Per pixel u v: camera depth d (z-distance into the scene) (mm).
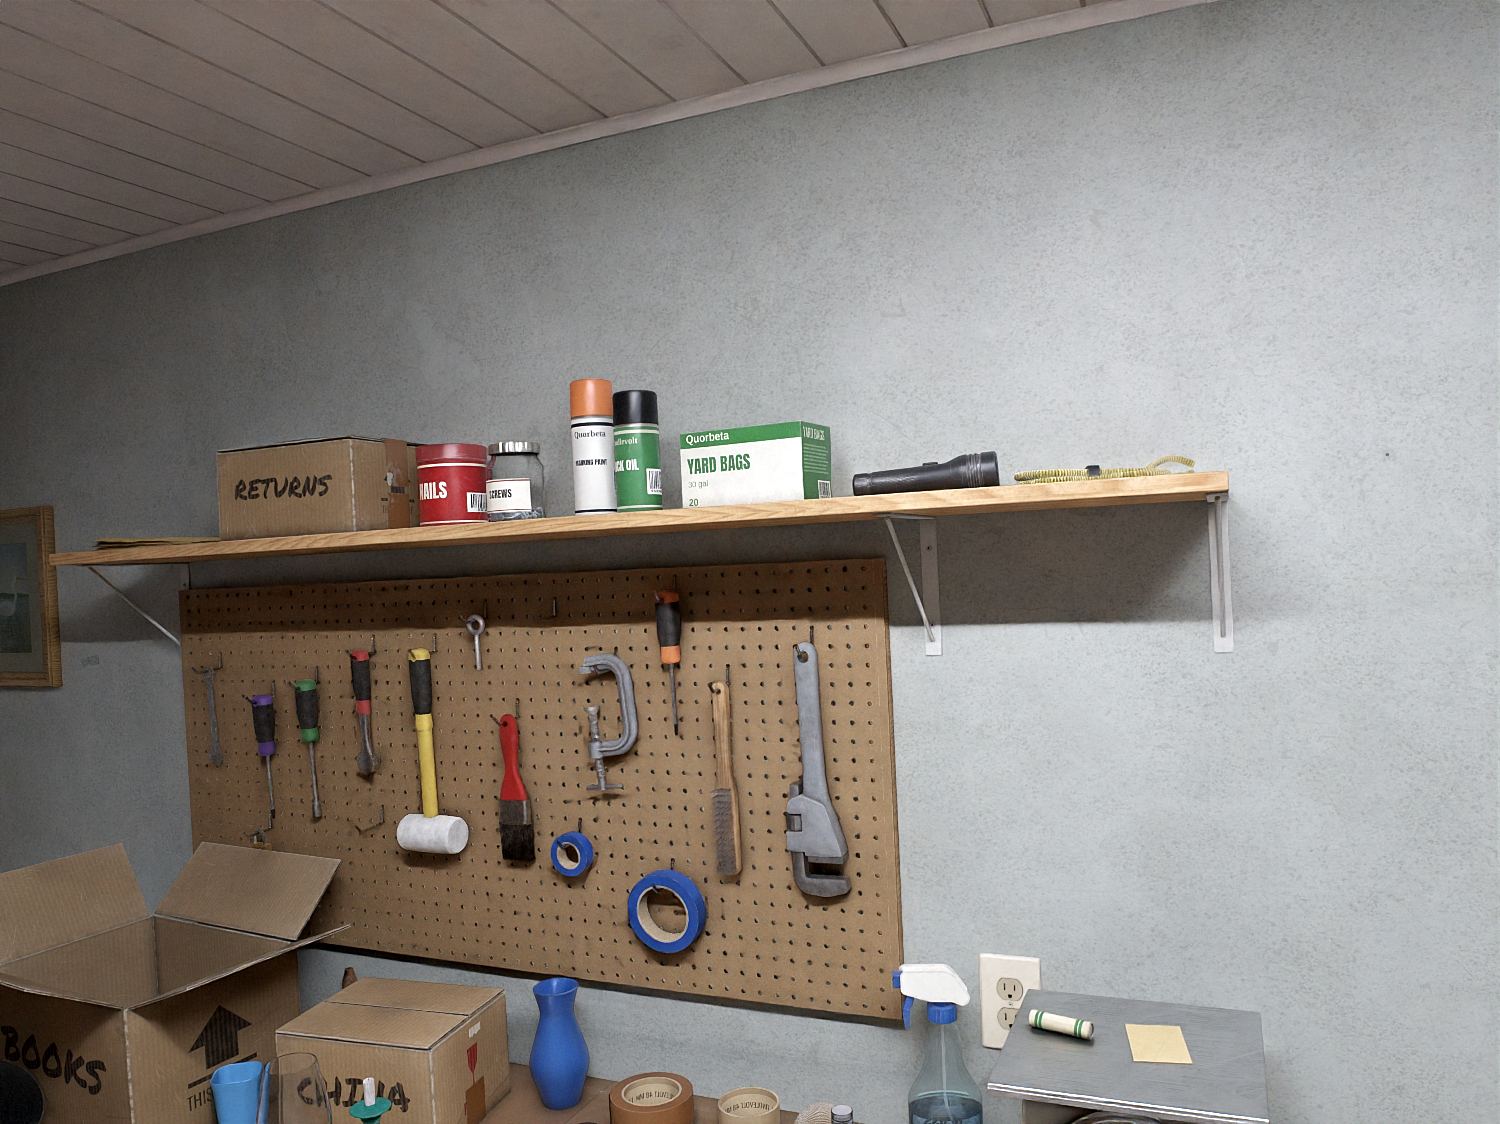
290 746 1836
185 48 1288
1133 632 1311
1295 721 1241
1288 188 1230
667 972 1553
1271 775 1253
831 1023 1479
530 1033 1680
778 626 1471
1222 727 1273
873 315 1432
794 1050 1502
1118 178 1304
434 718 1710
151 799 2015
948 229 1389
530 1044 1681
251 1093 1448
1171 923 1300
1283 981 1252
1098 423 1321
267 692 1854
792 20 1304
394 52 1331
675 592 1504
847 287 1445
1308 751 1236
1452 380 1170
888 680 1418
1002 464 1369
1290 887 1247
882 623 1413
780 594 1469
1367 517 1207
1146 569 1303
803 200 1467
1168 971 1303
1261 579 1252
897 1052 1442
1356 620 1214
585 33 1311
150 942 1794
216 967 1728
